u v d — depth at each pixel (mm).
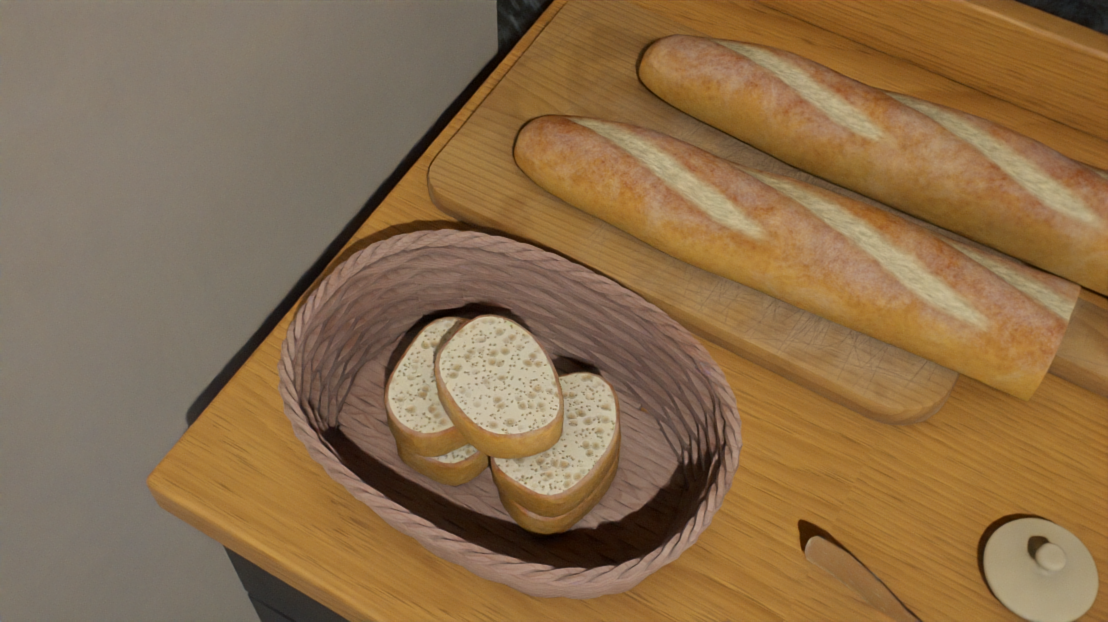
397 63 896
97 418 760
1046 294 619
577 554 605
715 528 620
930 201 678
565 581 538
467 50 987
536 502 579
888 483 634
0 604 756
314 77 807
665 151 668
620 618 594
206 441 643
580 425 593
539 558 605
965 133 676
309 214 880
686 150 668
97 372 739
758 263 649
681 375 613
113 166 670
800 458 641
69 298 686
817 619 595
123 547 855
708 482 576
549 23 786
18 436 700
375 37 853
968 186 665
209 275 801
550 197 709
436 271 652
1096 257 651
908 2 759
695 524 551
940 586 604
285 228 859
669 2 822
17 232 627
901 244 630
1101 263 652
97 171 661
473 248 641
